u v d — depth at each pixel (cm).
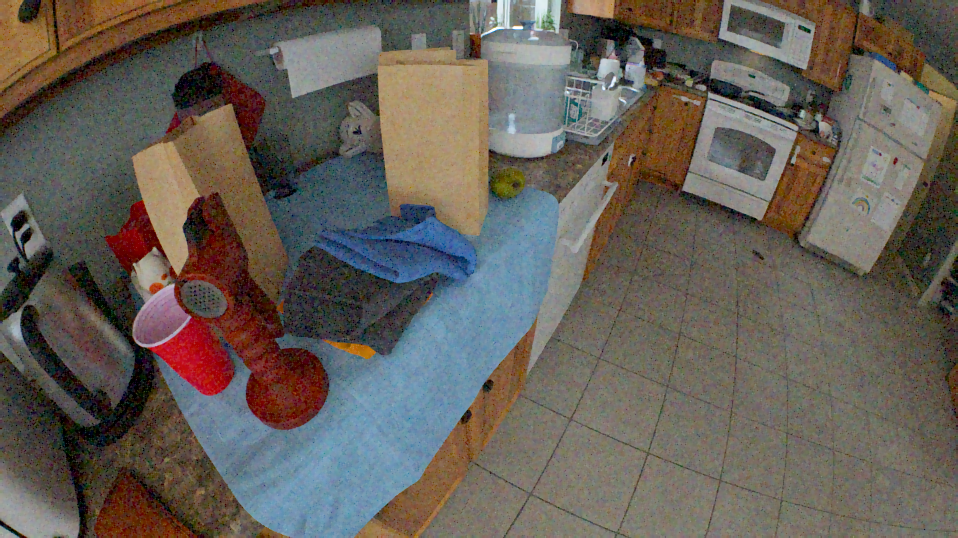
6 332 10.7
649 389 131.7
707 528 83.6
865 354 129.6
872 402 104.2
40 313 15.1
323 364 37.1
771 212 223.1
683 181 265.8
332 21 70.1
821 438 99.2
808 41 148.2
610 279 184.9
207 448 26.7
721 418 117.5
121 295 42.8
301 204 65.4
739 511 85.4
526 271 61.8
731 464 101.0
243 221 36.6
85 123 30.5
